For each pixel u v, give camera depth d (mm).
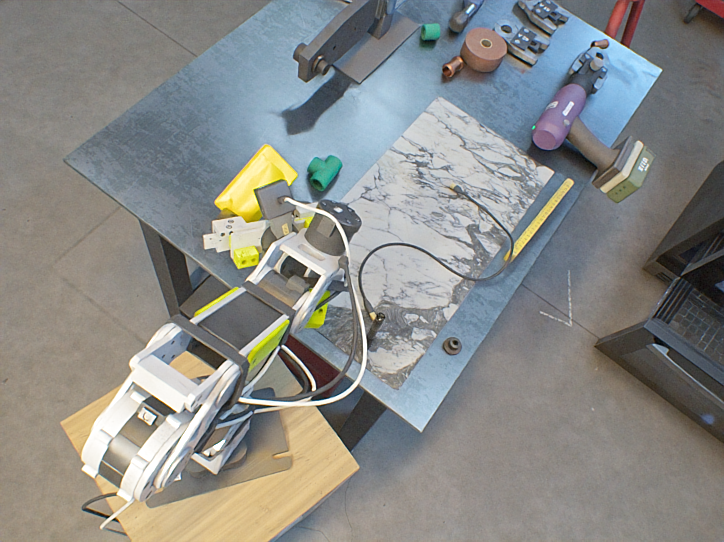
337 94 1262
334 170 1143
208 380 521
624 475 1905
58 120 2125
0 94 2132
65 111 2145
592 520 1828
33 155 2049
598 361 2065
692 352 1713
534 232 1156
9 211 1948
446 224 1162
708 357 1726
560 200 1238
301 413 944
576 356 2059
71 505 1617
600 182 1274
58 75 2207
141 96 2227
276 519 873
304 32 1323
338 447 931
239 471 883
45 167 2037
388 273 1095
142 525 841
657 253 2202
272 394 940
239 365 550
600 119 1357
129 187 1088
